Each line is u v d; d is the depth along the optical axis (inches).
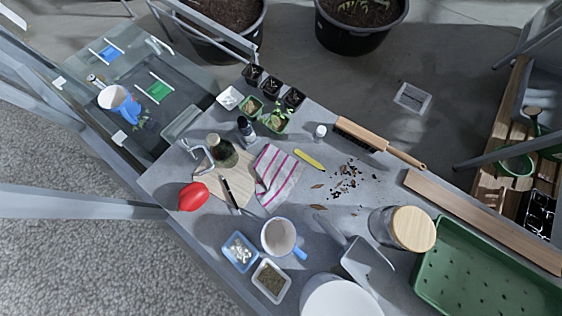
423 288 22.11
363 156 28.39
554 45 65.09
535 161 54.36
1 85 33.57
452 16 88.66
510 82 64.81
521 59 68.54
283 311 21.61
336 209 25.64
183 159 28.59
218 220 25.32
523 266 21.23
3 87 33.88
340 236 22.55
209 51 71.81
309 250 23.86
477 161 53.57
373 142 26.83
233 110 31.71
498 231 23.96
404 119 68.66
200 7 75.62
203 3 76.76
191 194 23.99
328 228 22.83
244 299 34.36
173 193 26.73
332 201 26.03
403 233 18.74
